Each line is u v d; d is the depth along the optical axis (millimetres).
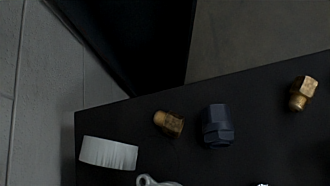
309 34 1306
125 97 884
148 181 188
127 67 839
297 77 250
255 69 276
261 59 1305
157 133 271
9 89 282
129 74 856
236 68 1312
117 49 729
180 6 587
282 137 248
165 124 246
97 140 208
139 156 266
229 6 1444
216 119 229
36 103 332
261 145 249
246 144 252
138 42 719
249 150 250
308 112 252
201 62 1357
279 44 1316
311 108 253
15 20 312
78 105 469
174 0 562
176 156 260
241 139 255
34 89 332
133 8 565
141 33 675
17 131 285
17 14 318
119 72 711
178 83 1050
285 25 1346
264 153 246
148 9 578
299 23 1336
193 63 1363
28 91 318
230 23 1406
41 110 342
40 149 325
